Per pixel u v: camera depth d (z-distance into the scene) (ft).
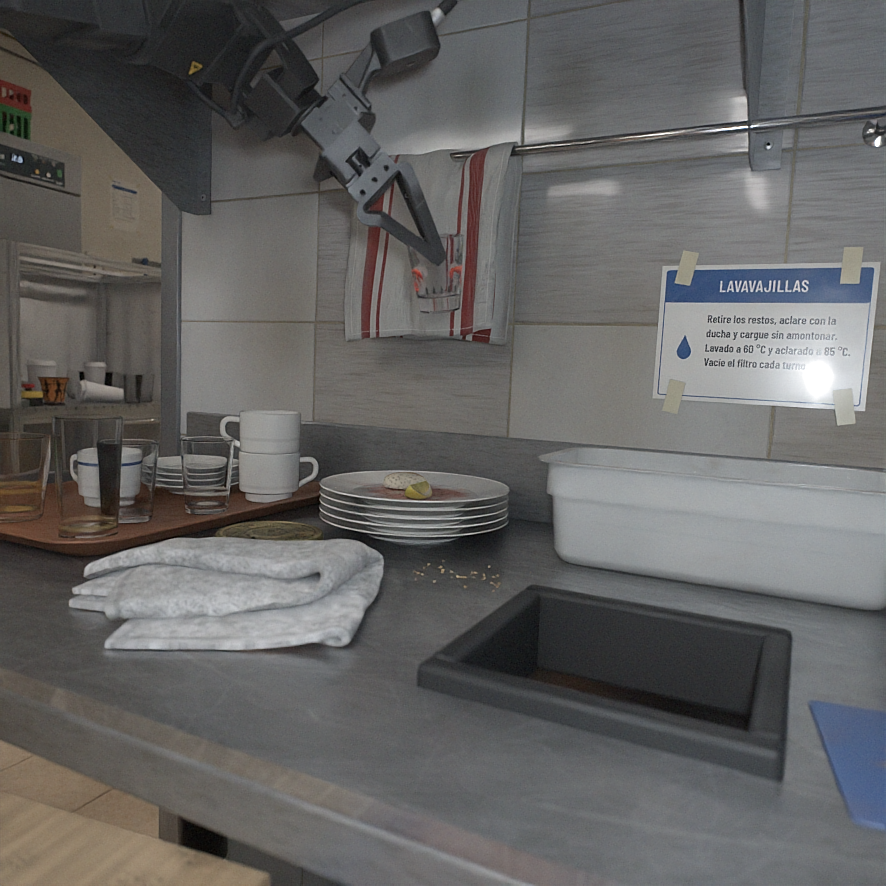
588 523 2.189
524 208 2.887
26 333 10.269
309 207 3.350
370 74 1.764
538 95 2.832
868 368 2.390
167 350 3.779
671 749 1.141
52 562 2.057
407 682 1.364
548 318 2.872
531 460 2.878
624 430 2.767
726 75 2.527
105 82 3.127
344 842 1.015
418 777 1.047
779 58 2.440
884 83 2.323
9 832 1.194
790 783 1.071
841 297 2.411
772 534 1.959
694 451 2.656
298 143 3.354
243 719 1.196
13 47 12.432
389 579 2.026
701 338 2.618
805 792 1.049
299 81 1.677
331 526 2.668
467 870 0.929
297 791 1.051
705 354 2.615
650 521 2.103
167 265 3.740
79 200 11.161
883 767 1.116
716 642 1.645
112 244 14.476
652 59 2.634
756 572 1.992
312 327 3.387
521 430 2.955
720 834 0.944
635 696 2.815
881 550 1.850
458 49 2.969
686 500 2.033
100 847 1.167
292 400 3.467
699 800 1.018
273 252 3.460
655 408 2.710
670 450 2.694
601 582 2.083
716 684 1.651
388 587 1.952
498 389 2.988
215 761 1.121
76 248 11.179
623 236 2.721
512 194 2.766
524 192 2.882
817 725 1.248
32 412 8.322
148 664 1.396
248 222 3.516
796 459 2.508
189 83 1.725
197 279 3.688
